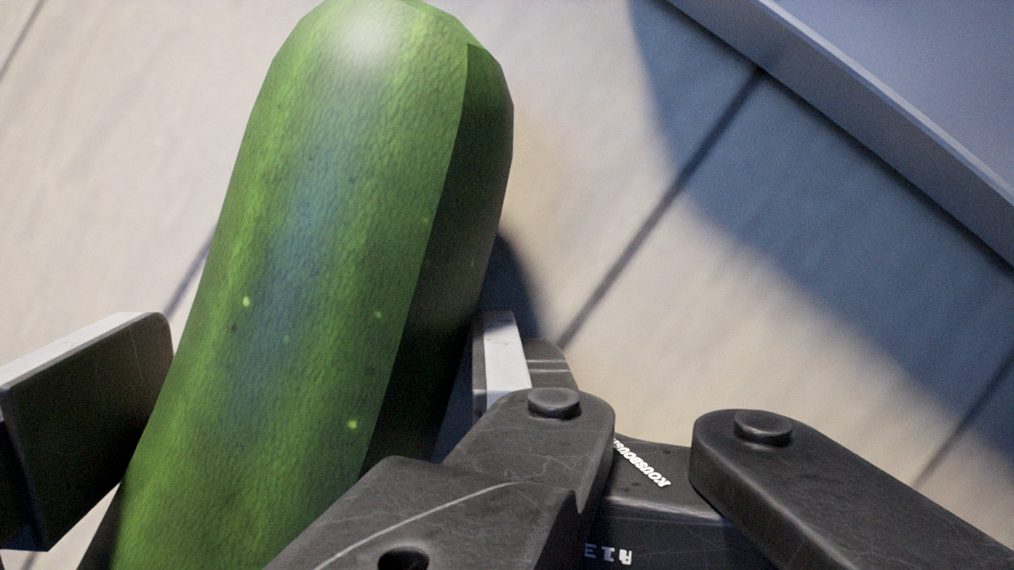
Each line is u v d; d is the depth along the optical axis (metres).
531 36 0.106
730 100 0.102
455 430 0.112
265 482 0.072
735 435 0.051
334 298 0.071
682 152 0.103
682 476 0.054
